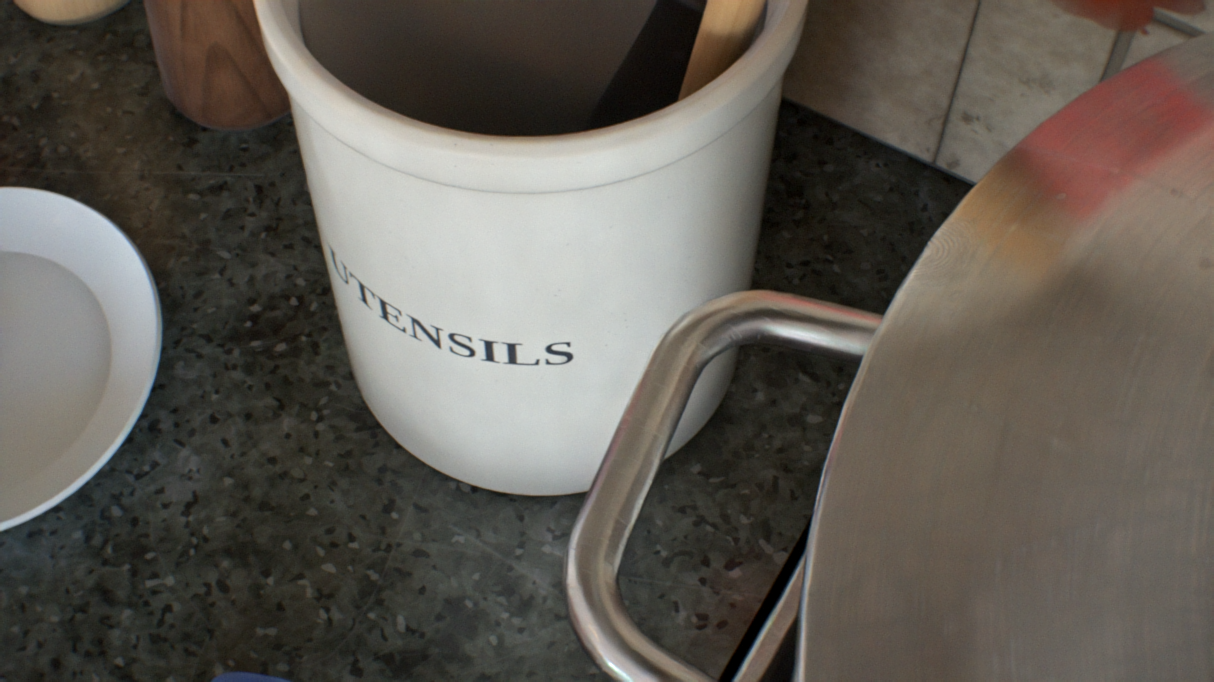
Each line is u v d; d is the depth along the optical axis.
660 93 0.410
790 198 0.510
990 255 0.212
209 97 0.504
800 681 0.185
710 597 0.439
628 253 0.356
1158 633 0.173
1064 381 0.195
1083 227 0.210
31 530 0.444
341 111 0.321
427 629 0.432
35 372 0.465
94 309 0.477
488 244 0.347
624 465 0.233
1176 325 0.196
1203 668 0.170
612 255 0.355
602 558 0.225
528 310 0.368
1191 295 0.199
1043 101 0.464
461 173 0.321
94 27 0.545
